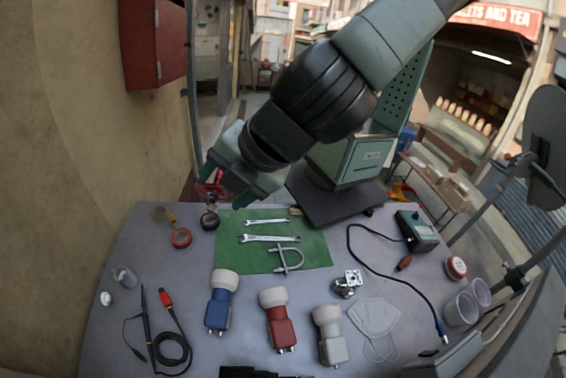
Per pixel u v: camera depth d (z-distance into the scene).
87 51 0.220
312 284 0.400
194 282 0.365
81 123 0.266
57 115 0.193
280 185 0.219
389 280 0.414
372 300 0.368
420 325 0.312
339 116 0.130
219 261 0.414
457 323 0.274
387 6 0.091
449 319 0.298
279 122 0.165
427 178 1.556
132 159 0.504
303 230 0.519
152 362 0.210
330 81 0.116
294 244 0.480
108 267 0.332
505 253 1.265
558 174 0.245
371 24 0.100
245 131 0.181
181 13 0.430
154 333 0.259
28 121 0.129
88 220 0.306
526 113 0.442
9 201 0.104
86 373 0.137
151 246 0.409
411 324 0.317
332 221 0.518
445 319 0.311
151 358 0.214
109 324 0.238
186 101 0.970
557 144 0.232
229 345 0.277
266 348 0.282
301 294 0.379
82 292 0.245
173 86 0.754
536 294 0.128
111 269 0.321
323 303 0.365
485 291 0.314
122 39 0.311
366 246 0.497
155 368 0.204
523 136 0.510
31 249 0.139
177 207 0.523
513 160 0.485
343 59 0.117
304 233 0.512
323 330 0.287
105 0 0.195
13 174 0.111
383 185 2.143
